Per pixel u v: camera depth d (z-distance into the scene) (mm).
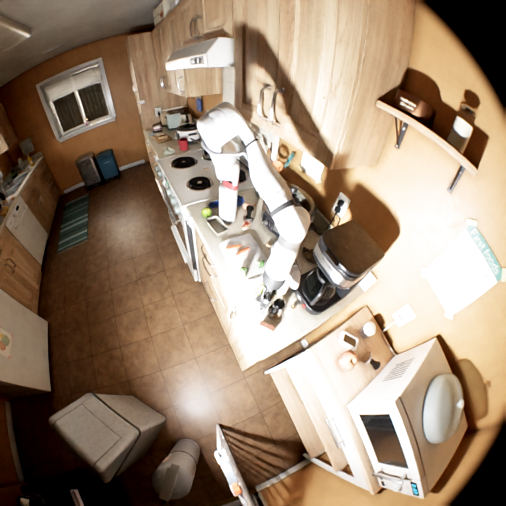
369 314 725
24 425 1062
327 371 623
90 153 2779
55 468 873
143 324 1691
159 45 1184
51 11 360
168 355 1525
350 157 439
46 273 2110
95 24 910
